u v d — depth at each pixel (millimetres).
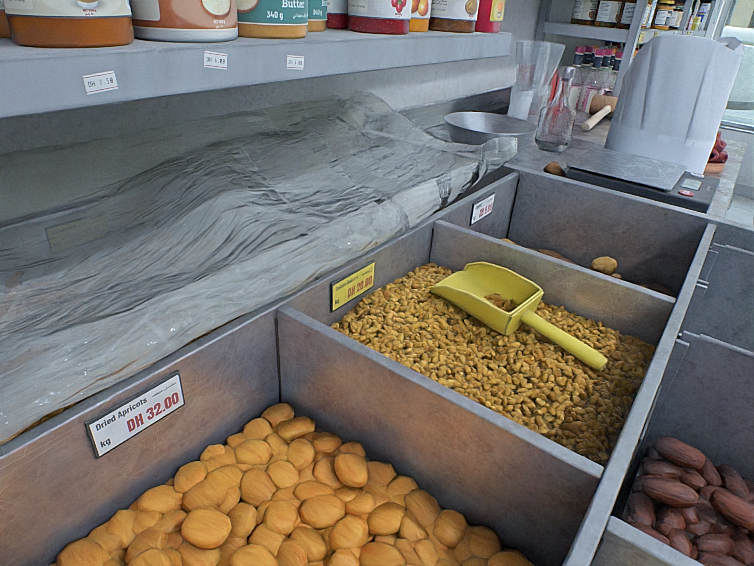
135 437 381
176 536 372
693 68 888
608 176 881
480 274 618
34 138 587
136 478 396
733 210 3446
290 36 461
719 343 446
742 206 3536
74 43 325
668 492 412
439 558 373
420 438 411
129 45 357
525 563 353
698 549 392
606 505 299
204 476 417
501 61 1519
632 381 492
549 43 1780
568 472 333
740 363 442
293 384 496
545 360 511
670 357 471
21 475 315
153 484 414
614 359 517
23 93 299
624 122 1008
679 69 896
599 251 839
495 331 559
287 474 425
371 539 389
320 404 480
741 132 3601
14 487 313
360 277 561
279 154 864
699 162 967
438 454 405
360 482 409
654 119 958
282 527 381
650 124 966
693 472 456
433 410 389
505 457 362
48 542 348
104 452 359
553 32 1607
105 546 359
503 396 490
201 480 413
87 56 321
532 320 536
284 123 902
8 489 310
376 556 366
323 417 486
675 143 960
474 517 407
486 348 544
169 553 355
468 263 658
